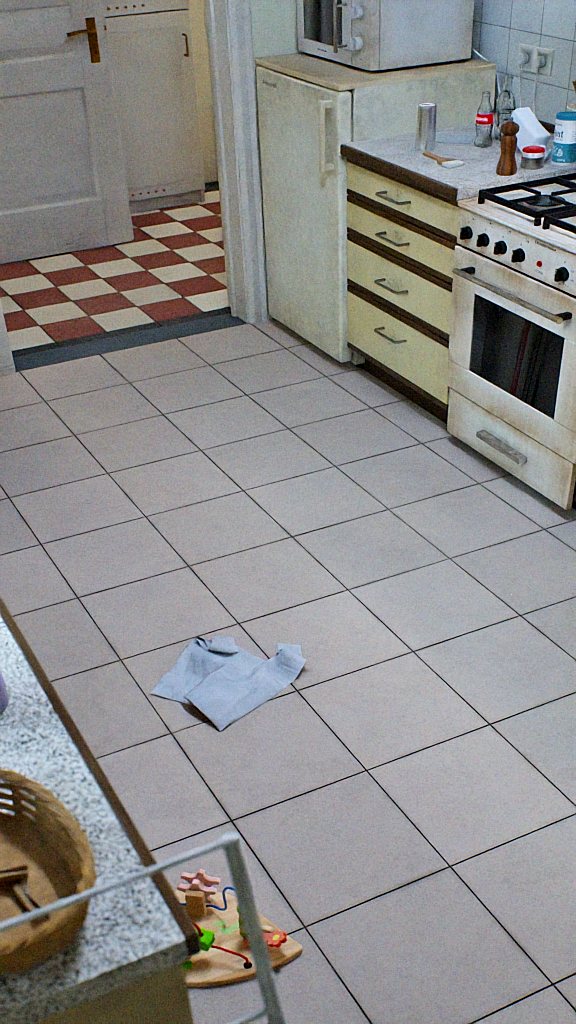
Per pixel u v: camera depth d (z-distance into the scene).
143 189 5.613
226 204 4.189
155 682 2.615
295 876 2.127
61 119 4.833
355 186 3.508
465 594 2.866
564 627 2.740
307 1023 1.870
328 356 4.133
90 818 1.168
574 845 2.169
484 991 1.909
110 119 4.921
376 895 2.084
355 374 3.995
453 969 1.947
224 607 2.857
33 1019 1.006
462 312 3.206
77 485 3.395
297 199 3.826
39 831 1.145
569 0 3.256
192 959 1.962
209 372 4.048
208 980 1.925
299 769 2.363
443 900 2.070
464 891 2.086
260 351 4.190
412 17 3.403
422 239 3.280
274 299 4.264
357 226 3.581
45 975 1.012
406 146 3.415
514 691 2.549
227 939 1.994
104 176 5.056
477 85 3.561
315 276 3.904
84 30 4.604
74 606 2.876
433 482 3.343
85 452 3.569
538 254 2.833
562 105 3.428
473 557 3.005
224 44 3.779
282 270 4.117
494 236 2.966
